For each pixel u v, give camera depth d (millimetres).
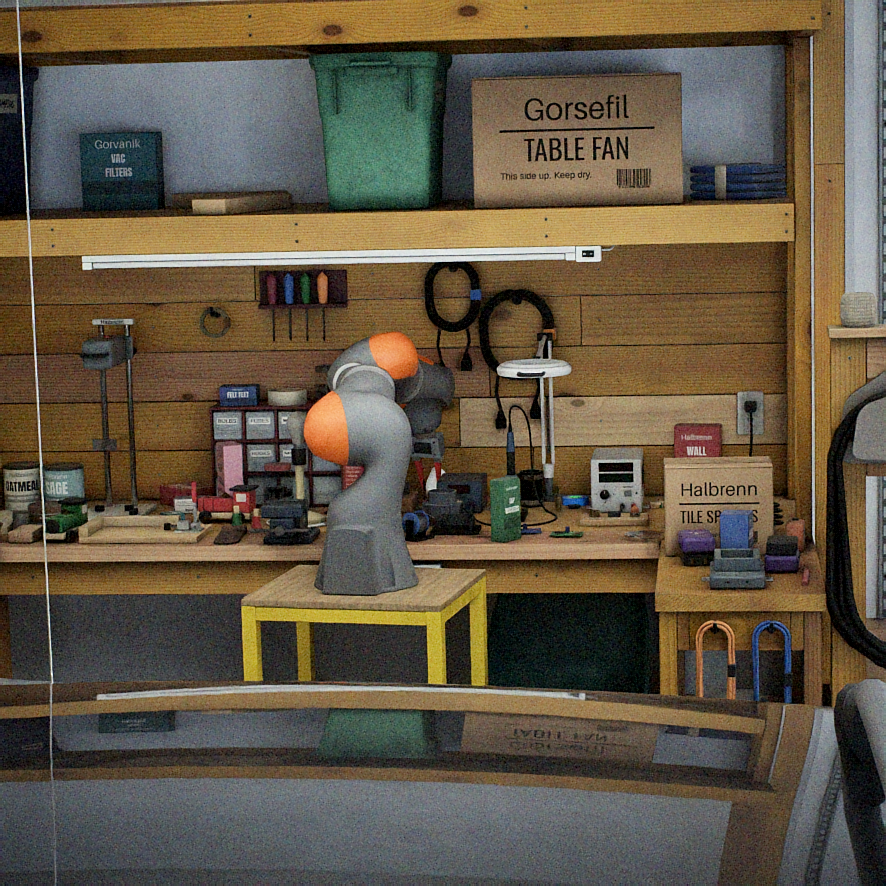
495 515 5685
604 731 1638
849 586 4946
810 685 5041
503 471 6357
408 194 5688
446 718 1677
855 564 5033
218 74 6304
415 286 6310
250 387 6282
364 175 5689
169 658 6553
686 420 6284
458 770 1490
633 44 6138
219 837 1327
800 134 5467
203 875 1256
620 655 6009
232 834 1333
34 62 6315
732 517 5318
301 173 6318
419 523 5725
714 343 6248
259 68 6290
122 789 1439
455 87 6242
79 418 6462
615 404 6298
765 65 6147
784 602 5001
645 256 6233
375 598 5266
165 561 5795
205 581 5791
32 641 6589
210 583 5791
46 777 1476
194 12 5086
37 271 6416
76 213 6010
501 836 1332
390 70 5608
